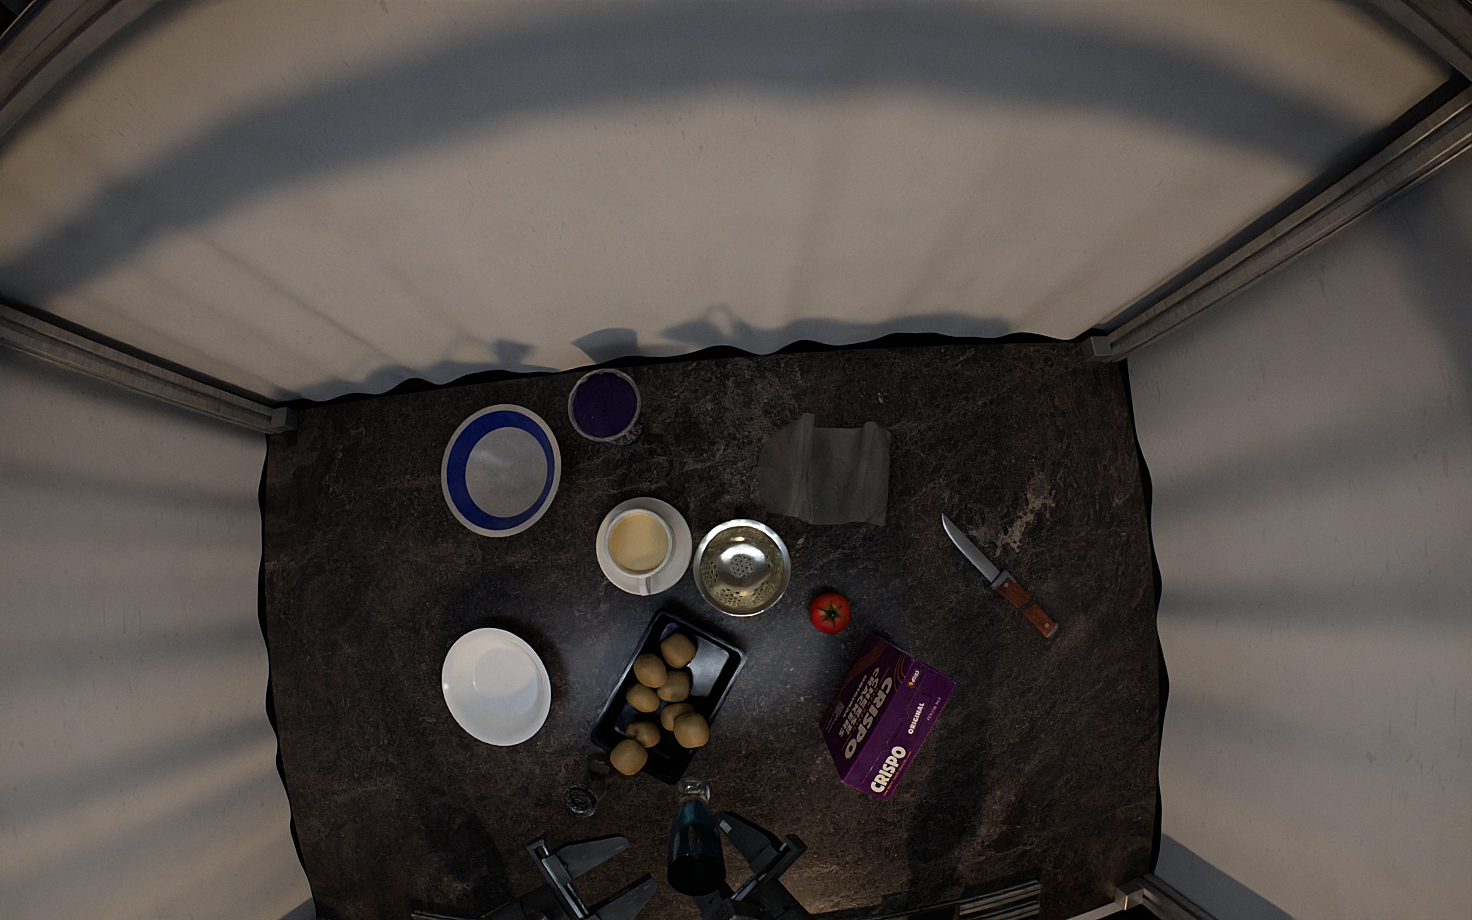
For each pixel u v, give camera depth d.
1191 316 0.628
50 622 0.337
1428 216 0.256
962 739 0.729
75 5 0.085
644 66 0.298
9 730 0.236
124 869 0.323
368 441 0.806
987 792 0.712
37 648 0.308
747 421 0.813
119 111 0.183
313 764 0.702
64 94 0.144
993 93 0.326
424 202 0.386
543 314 0.632
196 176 0.273
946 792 0.713
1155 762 0.711
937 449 0.807
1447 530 0.276
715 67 0.310
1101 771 0.712
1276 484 0.520
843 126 0.368
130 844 0.352
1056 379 0.829
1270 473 0.533
